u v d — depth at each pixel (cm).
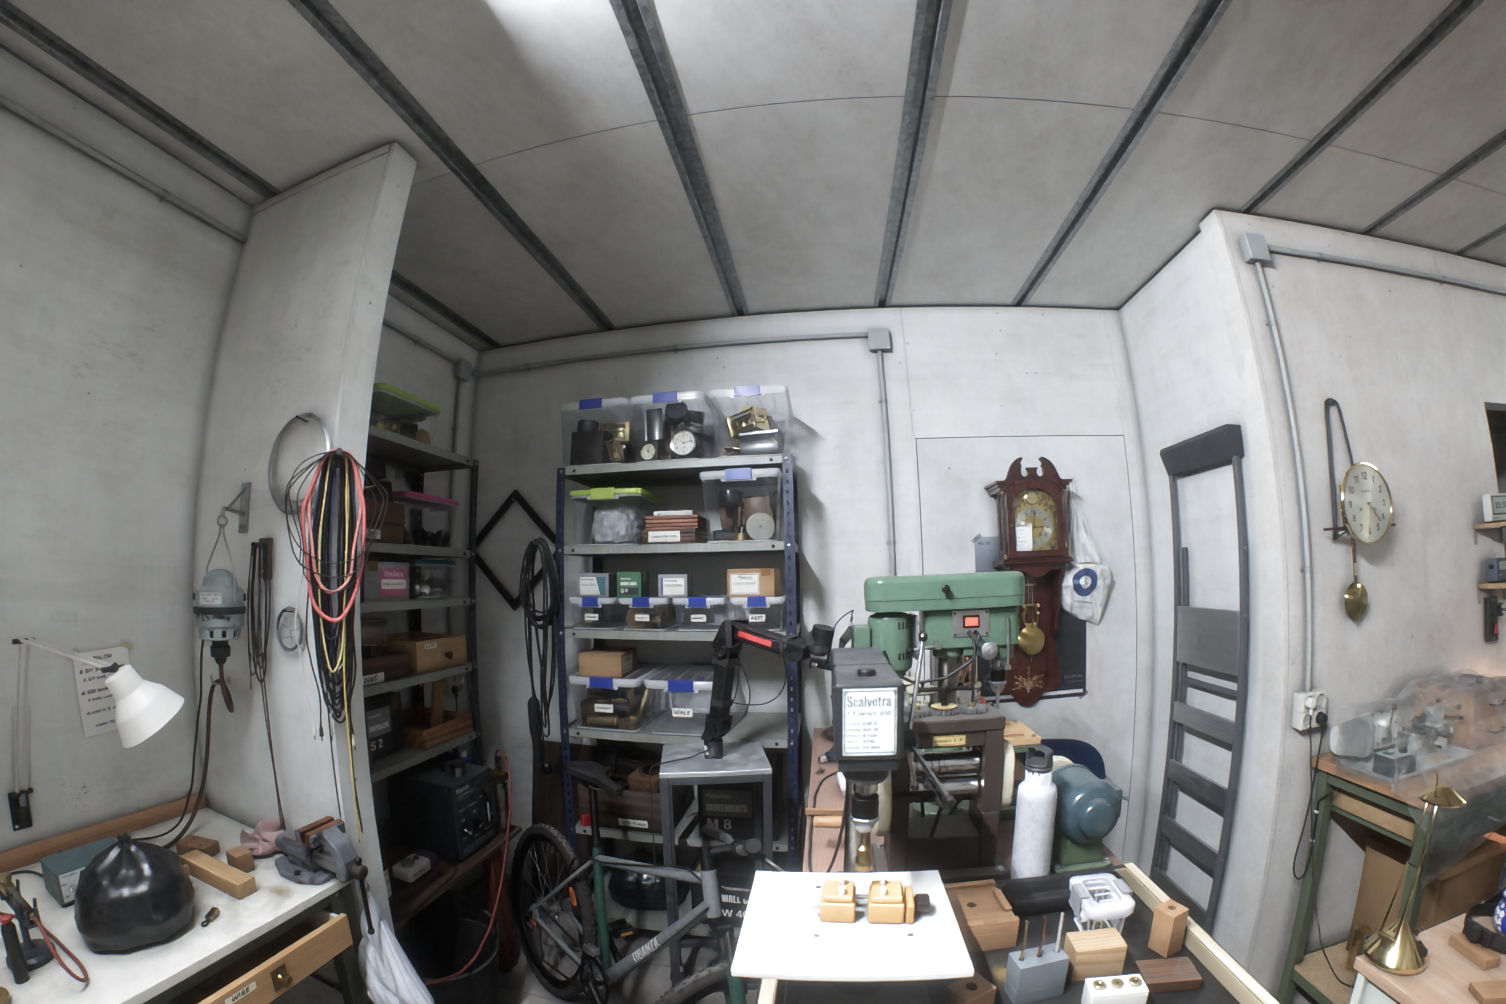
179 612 108.4
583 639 240.7
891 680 56.6
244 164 107.6
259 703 105.1
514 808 238.5
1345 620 115.9
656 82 112.1
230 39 70.6
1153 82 93.7
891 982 54.4
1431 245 114.6
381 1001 85.4
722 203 161.7
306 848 88.8
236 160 105.1
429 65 94.5
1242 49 76.4
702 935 181.0
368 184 115.1
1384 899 87.9
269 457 110.9
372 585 155.4
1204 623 158.7
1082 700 204.3
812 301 231.2
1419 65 58.9
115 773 82.9
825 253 192.1
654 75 109.8
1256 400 130.3
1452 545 108.2
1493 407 111.1
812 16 91.7
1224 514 154.4
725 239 182.5
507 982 159.3
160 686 73.0
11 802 56.9
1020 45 92.8
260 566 104.0
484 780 178.3
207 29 66.0
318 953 76.0
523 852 188.4
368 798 106.7
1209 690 159.3
